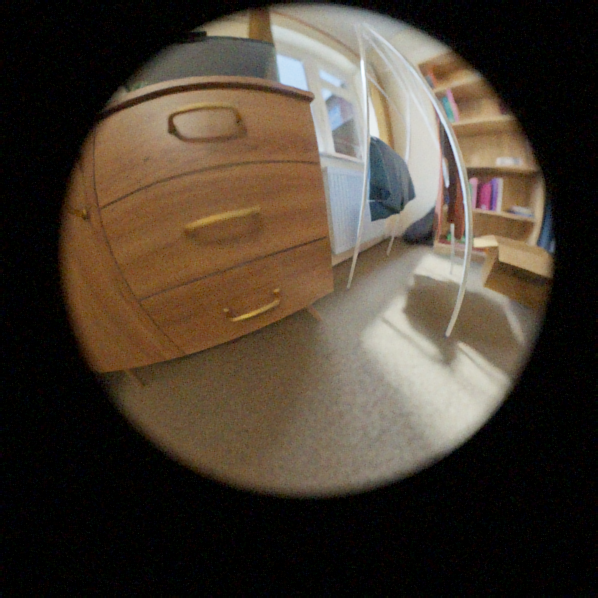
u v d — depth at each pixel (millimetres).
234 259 214
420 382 170
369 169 331
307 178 250
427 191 884
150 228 119
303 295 326
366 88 197
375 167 319
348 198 764
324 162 711
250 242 223
